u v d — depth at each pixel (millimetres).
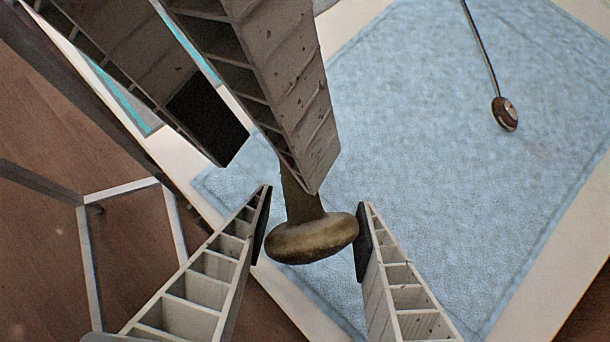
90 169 1269
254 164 338
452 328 90
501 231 332
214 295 92
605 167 368
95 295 1006
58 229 1190
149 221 1220
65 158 1276
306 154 88
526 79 395
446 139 362
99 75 364
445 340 86
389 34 403
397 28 407
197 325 84
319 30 404
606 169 367
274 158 342
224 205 323
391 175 344
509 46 409
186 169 336
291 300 303
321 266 310
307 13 68
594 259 333
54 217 1202
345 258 314
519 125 373
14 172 806
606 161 370
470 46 405
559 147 367
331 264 311
